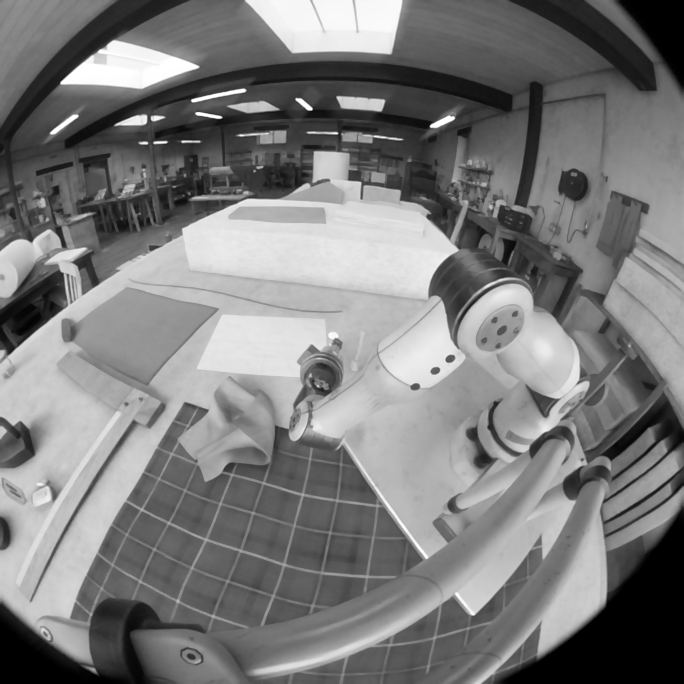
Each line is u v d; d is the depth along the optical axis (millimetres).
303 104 5400
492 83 2038
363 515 263
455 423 370
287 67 2805
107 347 524
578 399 156
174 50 1815
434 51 1763
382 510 267
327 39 2185
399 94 3865
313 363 357
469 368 486
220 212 1042
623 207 787
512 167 2576
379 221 836
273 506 276
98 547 151
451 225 3897
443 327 139
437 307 147
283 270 834
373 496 288
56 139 3651
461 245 3518
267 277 859
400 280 759
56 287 1521
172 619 95
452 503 172
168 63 2505
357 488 302
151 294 759
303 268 816
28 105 1113
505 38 941
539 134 1777
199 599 135
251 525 247
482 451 268
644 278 462
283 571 191
